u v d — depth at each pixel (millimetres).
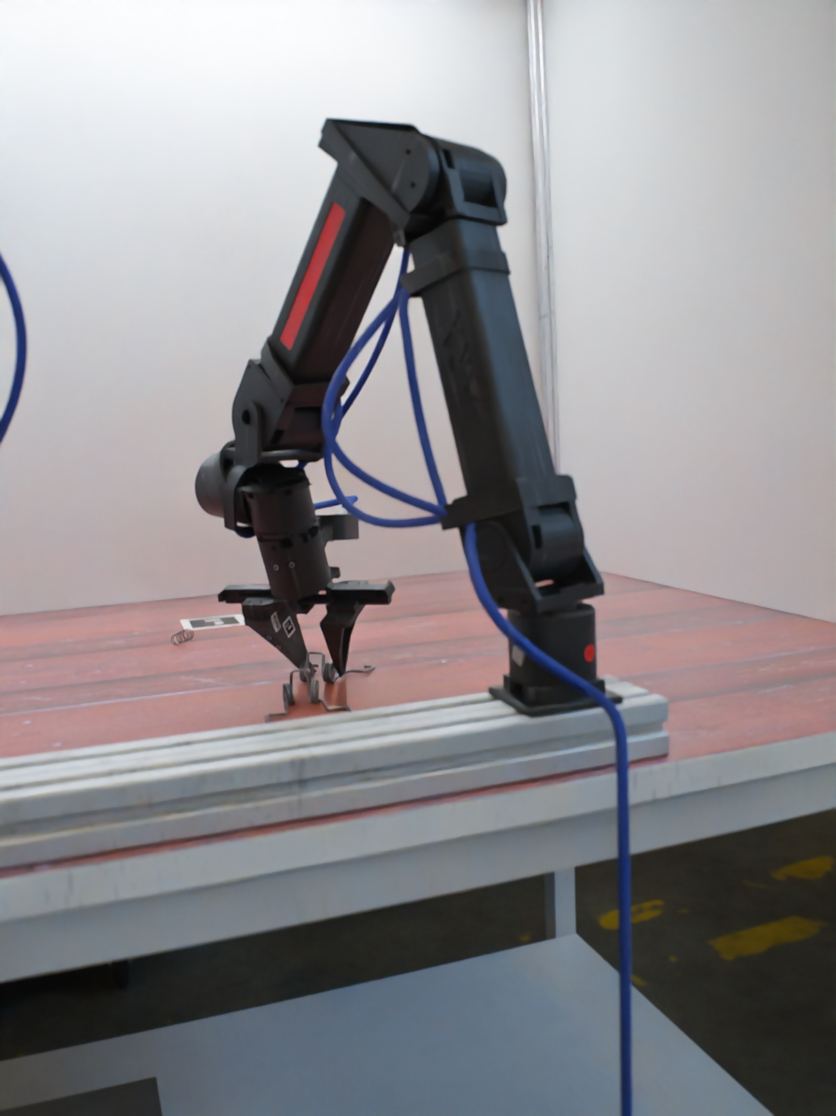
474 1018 1481
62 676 1007
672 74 1266
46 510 1414
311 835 585
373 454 1569
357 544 1574
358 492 1567
